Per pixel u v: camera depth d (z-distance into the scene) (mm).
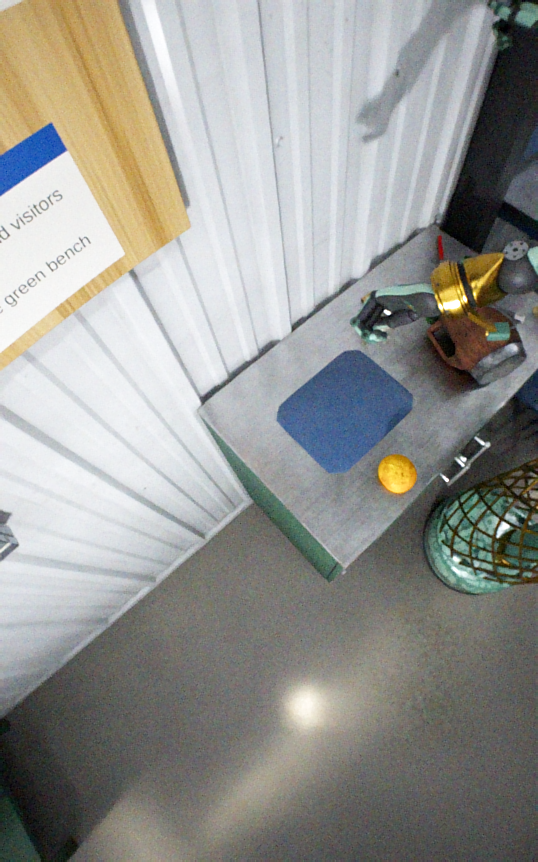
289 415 866
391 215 893
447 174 939
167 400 839
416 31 549
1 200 345
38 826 1348
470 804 1244
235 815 1312
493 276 385
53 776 1410
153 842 1300
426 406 846
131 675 1528
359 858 1223
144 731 1446
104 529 1029
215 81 428
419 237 1017
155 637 1574
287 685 1462
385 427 834
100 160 382
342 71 520
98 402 696
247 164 540
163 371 735
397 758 1327
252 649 1523
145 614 1611
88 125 350
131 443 855
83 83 321
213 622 1575
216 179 525
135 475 958
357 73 547
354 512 785
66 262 438
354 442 830
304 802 1307
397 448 820
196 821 1315
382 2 474
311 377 899
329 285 949
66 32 286
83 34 295
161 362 709
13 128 311
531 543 1148
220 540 1692
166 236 509
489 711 1346
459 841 1207
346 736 1374
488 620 1460
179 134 450
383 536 1625
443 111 745
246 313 801
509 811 1221
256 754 1382
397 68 586
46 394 590
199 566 1661
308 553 1237
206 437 1033
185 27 365
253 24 388
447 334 903
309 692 1444
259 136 502
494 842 1193
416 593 1530
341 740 1371
